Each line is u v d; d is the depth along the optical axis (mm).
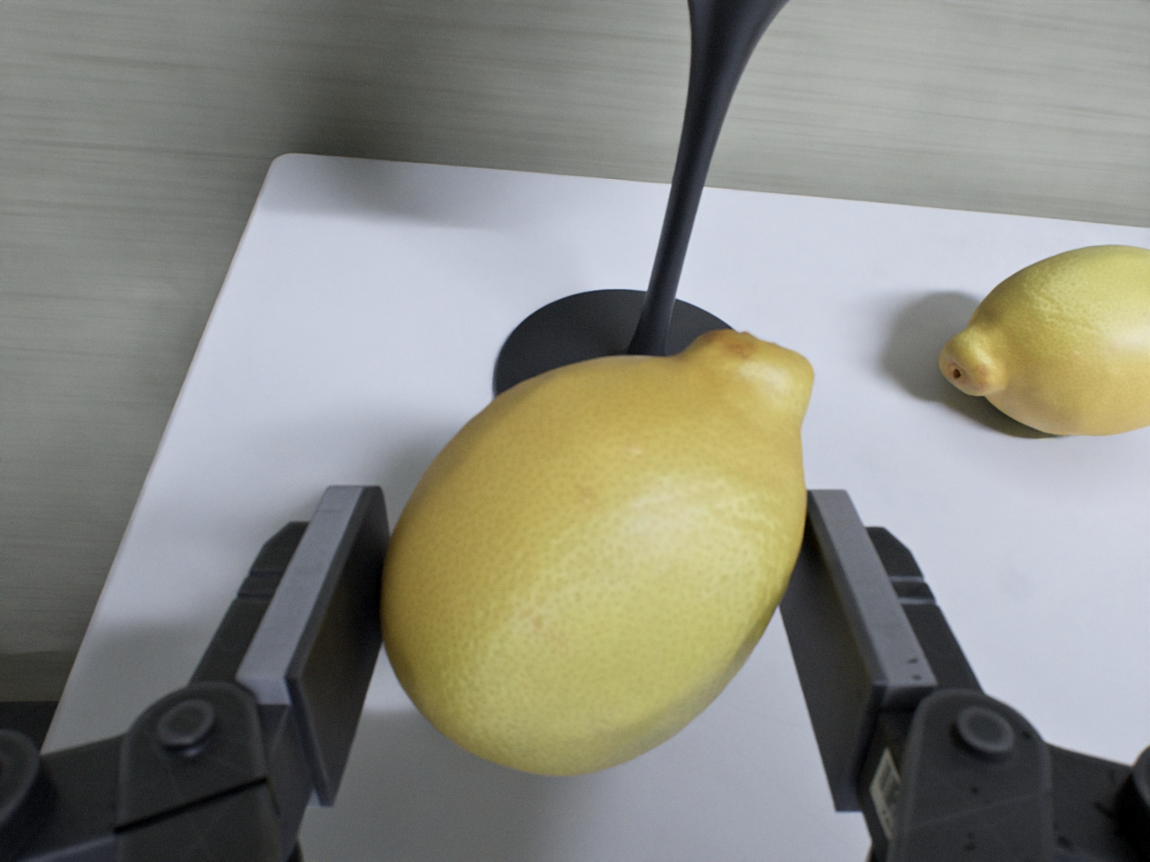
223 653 89
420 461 193
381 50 263
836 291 254
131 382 381
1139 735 169
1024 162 302
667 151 295
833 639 94
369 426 198
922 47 267
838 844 148
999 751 71
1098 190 312
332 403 201
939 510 202
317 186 258
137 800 68
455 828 143
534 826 144
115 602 162
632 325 223
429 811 144
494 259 245
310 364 209
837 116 285
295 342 213
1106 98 282
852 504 107
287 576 94
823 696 98
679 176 164
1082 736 167
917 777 71
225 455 188
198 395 198
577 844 143
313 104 276
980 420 224
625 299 234
